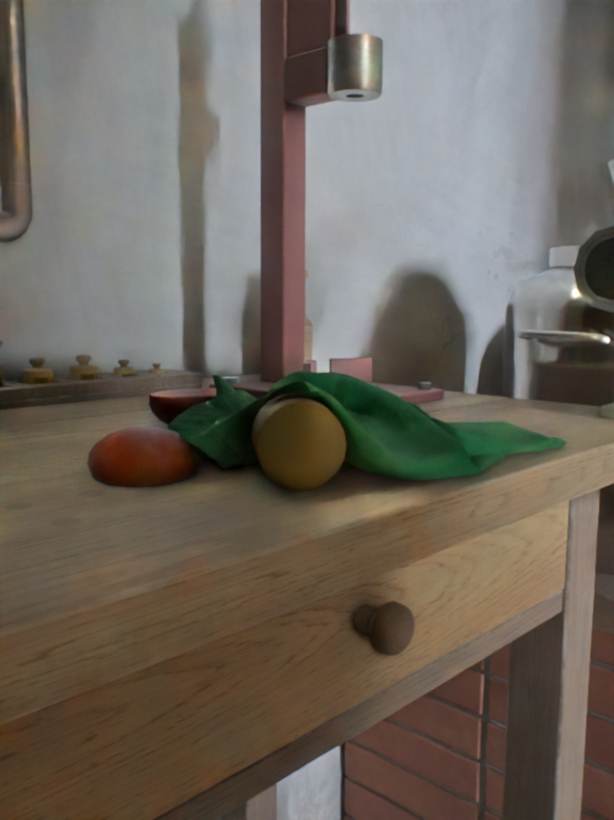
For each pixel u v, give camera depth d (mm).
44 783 364
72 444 596
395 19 1295
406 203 1365
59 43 886
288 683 478
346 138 1240
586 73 1788
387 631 494
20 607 285
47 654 278
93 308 950
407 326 1403
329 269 1242
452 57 1418
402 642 503
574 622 765
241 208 1100
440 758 1233
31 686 275
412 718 1264
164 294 1022
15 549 350
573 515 740
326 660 502
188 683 421
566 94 1732
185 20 1003
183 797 427
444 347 1493
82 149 919
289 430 450
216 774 443
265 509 418
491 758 1168
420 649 579
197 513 409
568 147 1763
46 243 899
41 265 897
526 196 1653
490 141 1534
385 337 1361
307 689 492
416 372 1437
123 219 967
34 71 868
